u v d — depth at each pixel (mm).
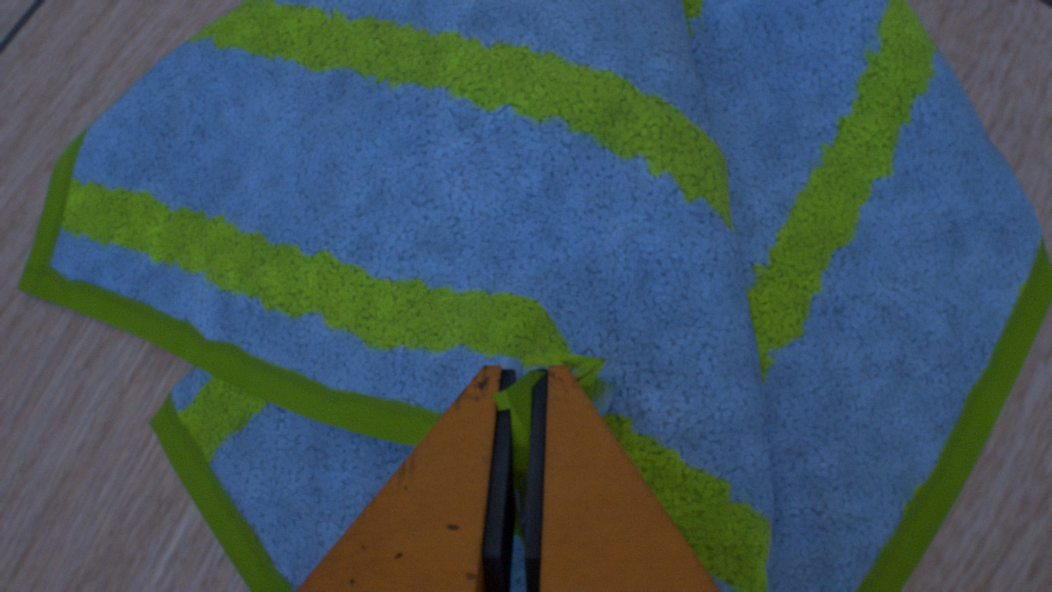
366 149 133
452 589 76
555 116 123
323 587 76
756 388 117
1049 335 129
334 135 137
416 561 79
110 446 140
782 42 137
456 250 130
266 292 135
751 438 113
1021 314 125
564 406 99
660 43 128
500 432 96
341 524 127
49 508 137
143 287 146
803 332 131
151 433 140
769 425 127
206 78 147
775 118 139
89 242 149
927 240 130
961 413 124
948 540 120
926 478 122
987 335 126
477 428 96
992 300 126
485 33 131
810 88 136
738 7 140
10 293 153
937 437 123
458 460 91
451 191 130
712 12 143
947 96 129
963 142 129
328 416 126
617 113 122
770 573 120
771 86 139
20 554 135
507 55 128
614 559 78
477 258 129
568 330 120
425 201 131
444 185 130
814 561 119
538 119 124
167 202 148
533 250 128
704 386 115
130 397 143
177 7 171
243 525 128
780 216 136
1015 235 126
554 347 118
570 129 123
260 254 137
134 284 146
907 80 129
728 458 112
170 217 147
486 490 87
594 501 85
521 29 129
